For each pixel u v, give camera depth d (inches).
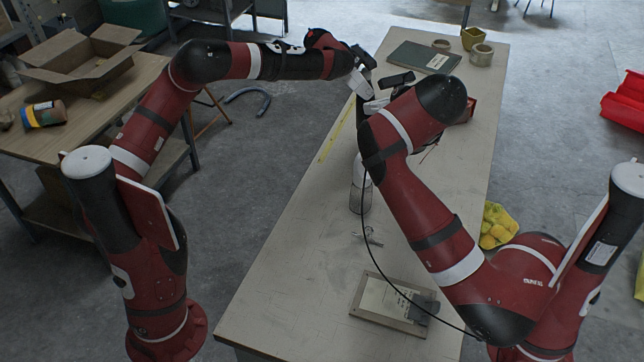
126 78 92.68
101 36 95.87
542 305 34.82
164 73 46.75
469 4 141.86
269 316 49.31
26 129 80.84
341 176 64.86
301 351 46.49
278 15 168.85
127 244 35.97
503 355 45.52
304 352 46.41
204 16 157.87
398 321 48.28
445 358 45.87
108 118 83.01
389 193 33.87
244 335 47.77
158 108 45.90
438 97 33.39
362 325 48.49
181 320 44.42
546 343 40.59
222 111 126.75
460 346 46.76
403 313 48.87
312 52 47.77
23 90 89.78
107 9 160.12
